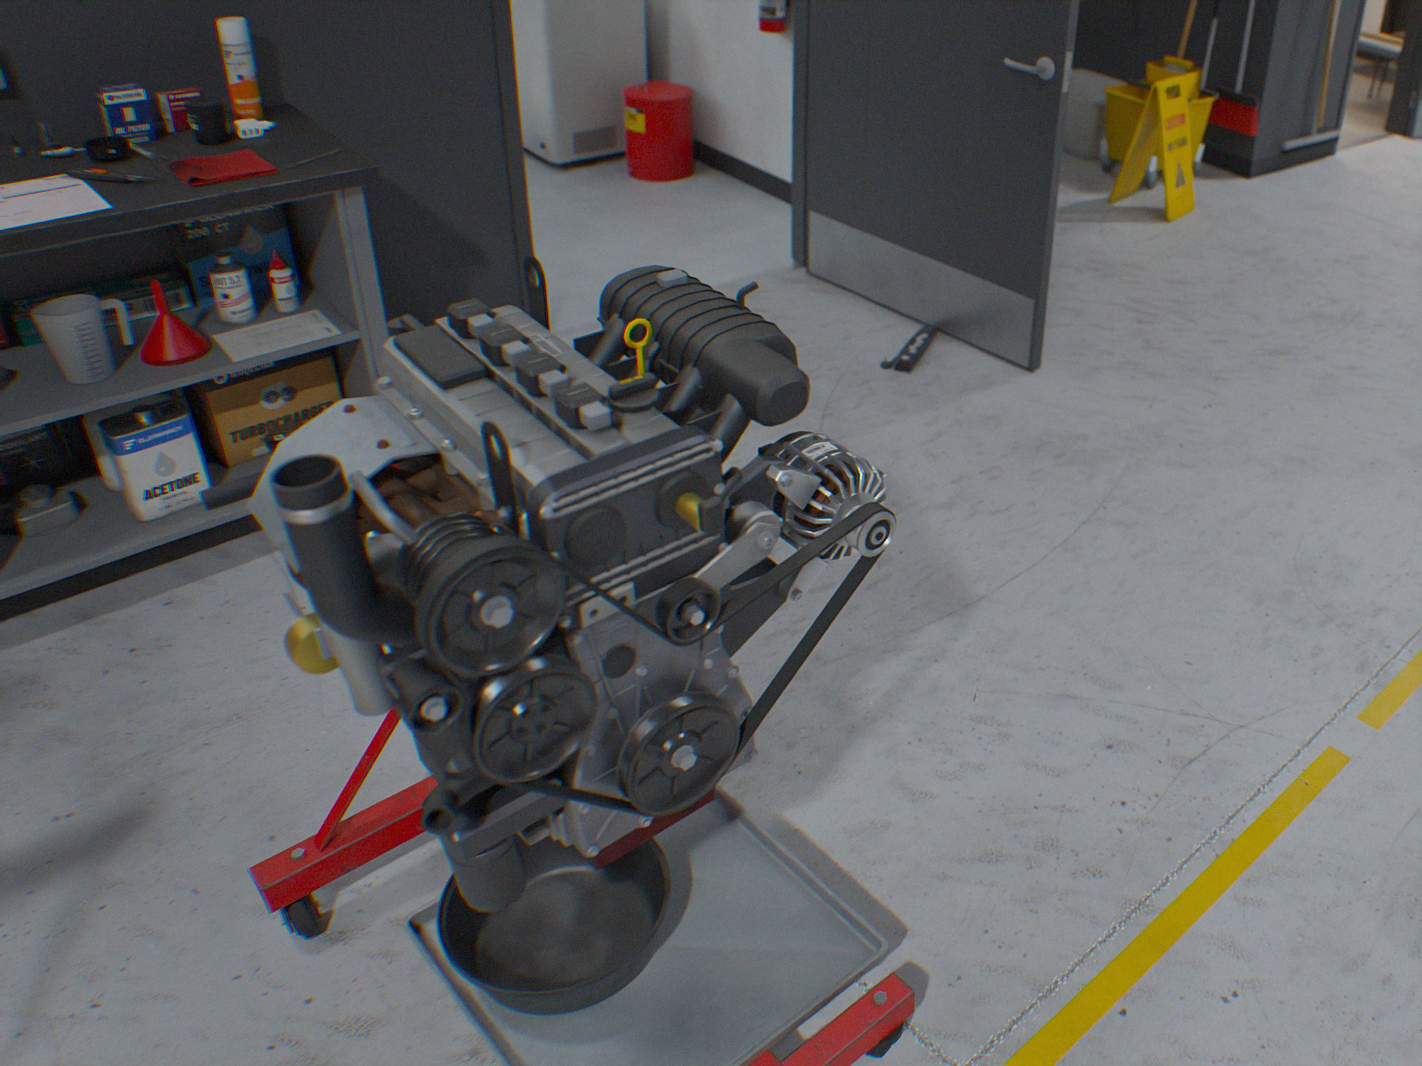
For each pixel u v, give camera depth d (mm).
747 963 1700
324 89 2760
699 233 4557
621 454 1156
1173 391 3910
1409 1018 1956
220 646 2276
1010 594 2863
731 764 1392
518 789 1222
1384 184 6410
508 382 1249
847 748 2344
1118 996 1930
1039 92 3465
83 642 2213
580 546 1120
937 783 2299
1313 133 6381
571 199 4710
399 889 1871
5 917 1674
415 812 1835
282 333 2470
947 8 3540
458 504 1200
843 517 1445
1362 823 2354
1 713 2017
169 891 1776
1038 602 2851
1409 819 2379
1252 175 6127
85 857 1796
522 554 1035
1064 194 5508
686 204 4812
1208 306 4571
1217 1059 1847
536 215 4518
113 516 2357
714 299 1488
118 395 2163
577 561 1125
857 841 2141
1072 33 3358
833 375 3694
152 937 1700
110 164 2215
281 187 2241
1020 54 3453
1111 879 2151
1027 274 3740
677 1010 1611
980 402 3671
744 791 2201
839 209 4114
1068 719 2513
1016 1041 1829
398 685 1021
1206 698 2631
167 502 2381
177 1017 1599
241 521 2635
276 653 2289
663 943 1704
